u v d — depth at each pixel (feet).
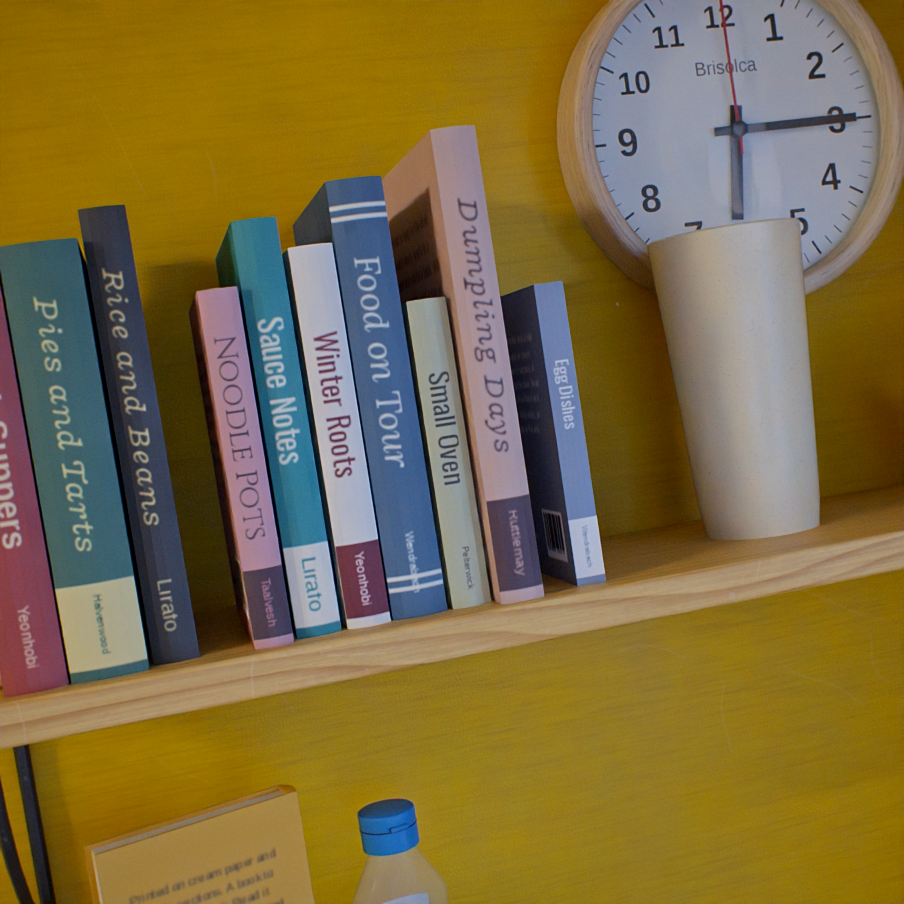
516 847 3.092
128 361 2.290
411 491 2.407
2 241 2.784
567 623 2.415
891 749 3.322
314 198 2.515
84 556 2.250
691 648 3.184
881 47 3.114
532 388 2.568
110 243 2.277
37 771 2.830
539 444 2.583
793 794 3.260
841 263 3.104
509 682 3.077
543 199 3.066
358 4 2.951
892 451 3.300
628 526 3.137
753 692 3.227
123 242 2.287
